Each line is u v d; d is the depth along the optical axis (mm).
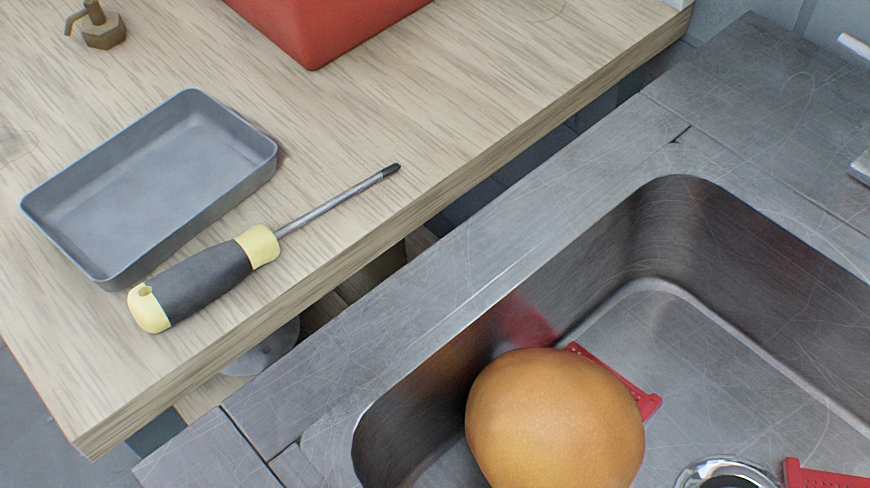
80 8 734
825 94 595
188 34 704
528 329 562
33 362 517
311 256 555
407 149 610
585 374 465
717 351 605
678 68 619
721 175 555
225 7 724
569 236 531
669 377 595
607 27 682
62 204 587
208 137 626
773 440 562
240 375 1146
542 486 441
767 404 578
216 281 520
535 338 580
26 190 605
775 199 540
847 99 591
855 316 520
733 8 680
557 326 596
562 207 545
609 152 572
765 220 536
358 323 499
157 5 731
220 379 1196
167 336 523
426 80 654
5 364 1502
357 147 614
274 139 624
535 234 532
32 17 729
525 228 536
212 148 618
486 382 497
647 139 578
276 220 576
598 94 680
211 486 442
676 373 596
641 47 681
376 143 616
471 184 625
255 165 606
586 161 568
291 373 480
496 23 692
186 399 1180
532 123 632
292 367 483
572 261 548
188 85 665
